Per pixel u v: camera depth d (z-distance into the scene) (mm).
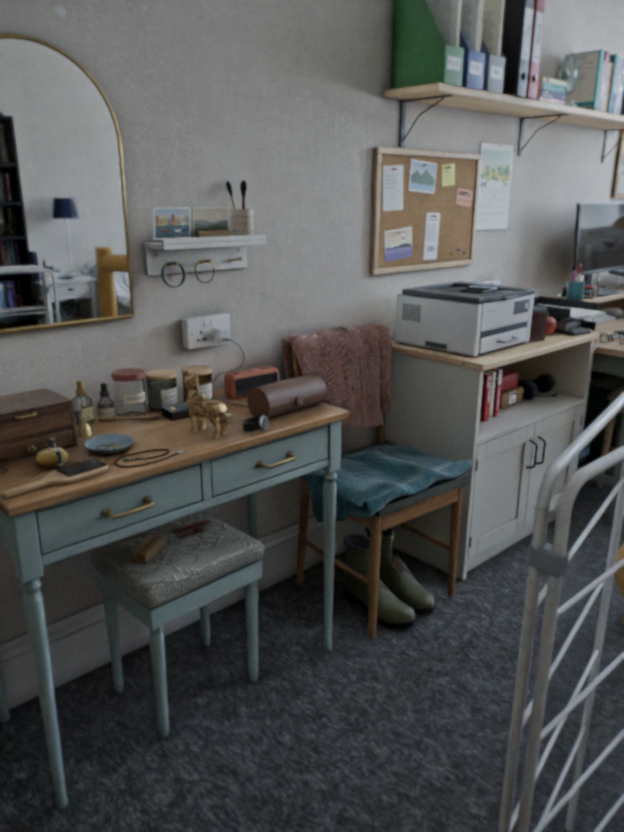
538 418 2538
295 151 2059
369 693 1883
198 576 1657
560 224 3206
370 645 2084
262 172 1996
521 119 2798
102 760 1656
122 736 1729
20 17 1475
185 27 1733
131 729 1752
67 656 1903
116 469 1429
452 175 2565
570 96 2875
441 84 2099
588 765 1648
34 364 1672
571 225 3278
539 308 2714
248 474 1664
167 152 1779
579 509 2999
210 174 1880
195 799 1550
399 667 1987
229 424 1713
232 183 1935
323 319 2302
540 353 2402
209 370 1853
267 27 1894
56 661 1883
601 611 1279
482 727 1764
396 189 2377
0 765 1640
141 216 1771
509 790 883
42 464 1418
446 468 2139
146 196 1768
